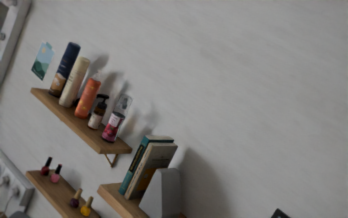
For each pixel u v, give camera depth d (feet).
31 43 6.060
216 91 4.238
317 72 3.666
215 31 4.291
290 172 3.746
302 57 3.752
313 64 3.691
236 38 4.147
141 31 4.867
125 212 3.948
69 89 5.006
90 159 5.211
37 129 5.852
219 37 4.260
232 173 4.075
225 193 4.105
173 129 4.514
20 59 6.188
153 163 4.125
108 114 5.084
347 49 3.534
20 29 6.196
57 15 5.764
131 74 4.913
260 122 3.943
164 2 4.699
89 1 5.410
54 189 5.122
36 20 6.028
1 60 6.223
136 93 4.849
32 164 5.865
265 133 3.907
